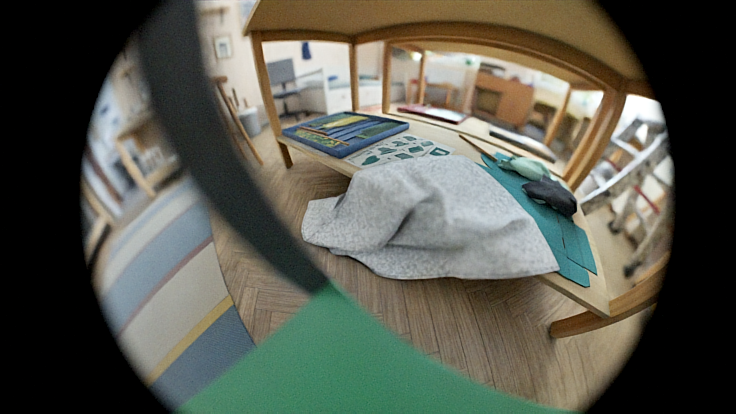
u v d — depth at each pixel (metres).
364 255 0.422
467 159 0.454
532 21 0.150
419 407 0.066
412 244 0.342
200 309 0.228
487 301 0.309
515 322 0.250
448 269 0.291
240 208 0.058
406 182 0.347
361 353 0.110
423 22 0.415
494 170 0.420
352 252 0.417
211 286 0.291
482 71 1.469
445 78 2.079
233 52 0.911
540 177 0.367
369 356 0.108
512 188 0.351
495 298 0.311
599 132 0.211
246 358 0.084
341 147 0.502
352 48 0.685
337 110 1.826
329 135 0.602
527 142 0.679
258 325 0.256
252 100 1.467
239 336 0.217
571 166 0.397
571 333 0.132
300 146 0.537
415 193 0.306
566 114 1.124
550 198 0.277
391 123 0.696
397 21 0.434
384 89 0.862
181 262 0.313
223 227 0.053
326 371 0.093
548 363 0.133
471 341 0.243
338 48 1.934
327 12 0.323
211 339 0.182
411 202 0.293
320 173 0.747
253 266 0.375
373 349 0.113
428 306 0.321
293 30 0.414
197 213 0.510
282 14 0.261
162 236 0.368
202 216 0.498
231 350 0.184
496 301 0.304
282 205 0.577
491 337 0.239
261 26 0.290
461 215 0.273
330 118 0.805
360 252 0.424
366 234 0.405
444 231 0.262
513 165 0.410
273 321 0.272
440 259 0.311
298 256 0.107
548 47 0.200
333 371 0.094
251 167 0.056
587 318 0.108
